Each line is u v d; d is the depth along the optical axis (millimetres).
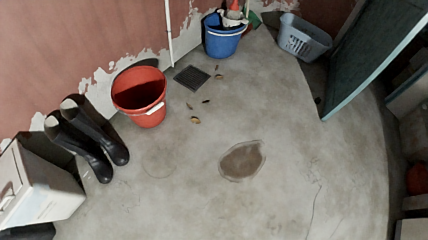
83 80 590
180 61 1157
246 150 841
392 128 1010
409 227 404
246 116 952
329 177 769
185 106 957
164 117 900
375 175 761
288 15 1306
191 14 958
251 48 1314
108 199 646
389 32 446
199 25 1115
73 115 593
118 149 738
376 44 567
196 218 649
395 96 1015
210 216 658
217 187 733
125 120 878
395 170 771
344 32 1099
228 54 1192
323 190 729
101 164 684
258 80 1116
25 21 251
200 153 817
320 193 720
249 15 1629
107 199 645
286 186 745
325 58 1406
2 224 188
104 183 663
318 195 714
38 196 321
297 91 1099
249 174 774
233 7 977
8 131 329
